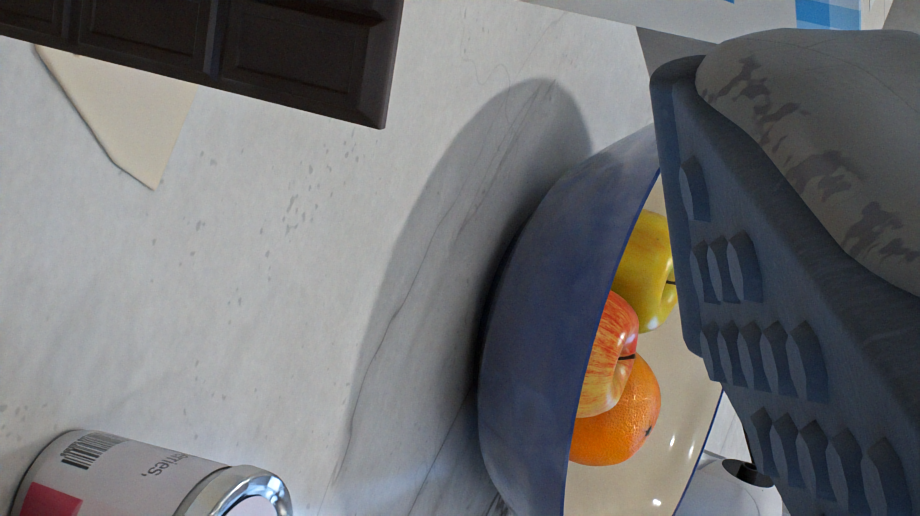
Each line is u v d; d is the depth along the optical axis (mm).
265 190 689
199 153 638
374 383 831
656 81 79
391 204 798
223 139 651
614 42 1018
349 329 791
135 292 622
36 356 577
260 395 729
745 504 1222
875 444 53
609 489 1053
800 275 60
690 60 81
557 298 852
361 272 787
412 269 838
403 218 814
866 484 54
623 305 924
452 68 821
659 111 80
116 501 567
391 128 778
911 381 52
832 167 65
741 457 1635
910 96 71
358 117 383
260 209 689
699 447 1090
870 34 78
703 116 74
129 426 641
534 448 855
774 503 1234
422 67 791
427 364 884
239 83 394
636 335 942
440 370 902
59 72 545
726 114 73
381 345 827
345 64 381
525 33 891
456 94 833
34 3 416
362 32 377
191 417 681
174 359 658
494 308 903
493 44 858
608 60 1016
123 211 602
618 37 1022
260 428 736
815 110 70
